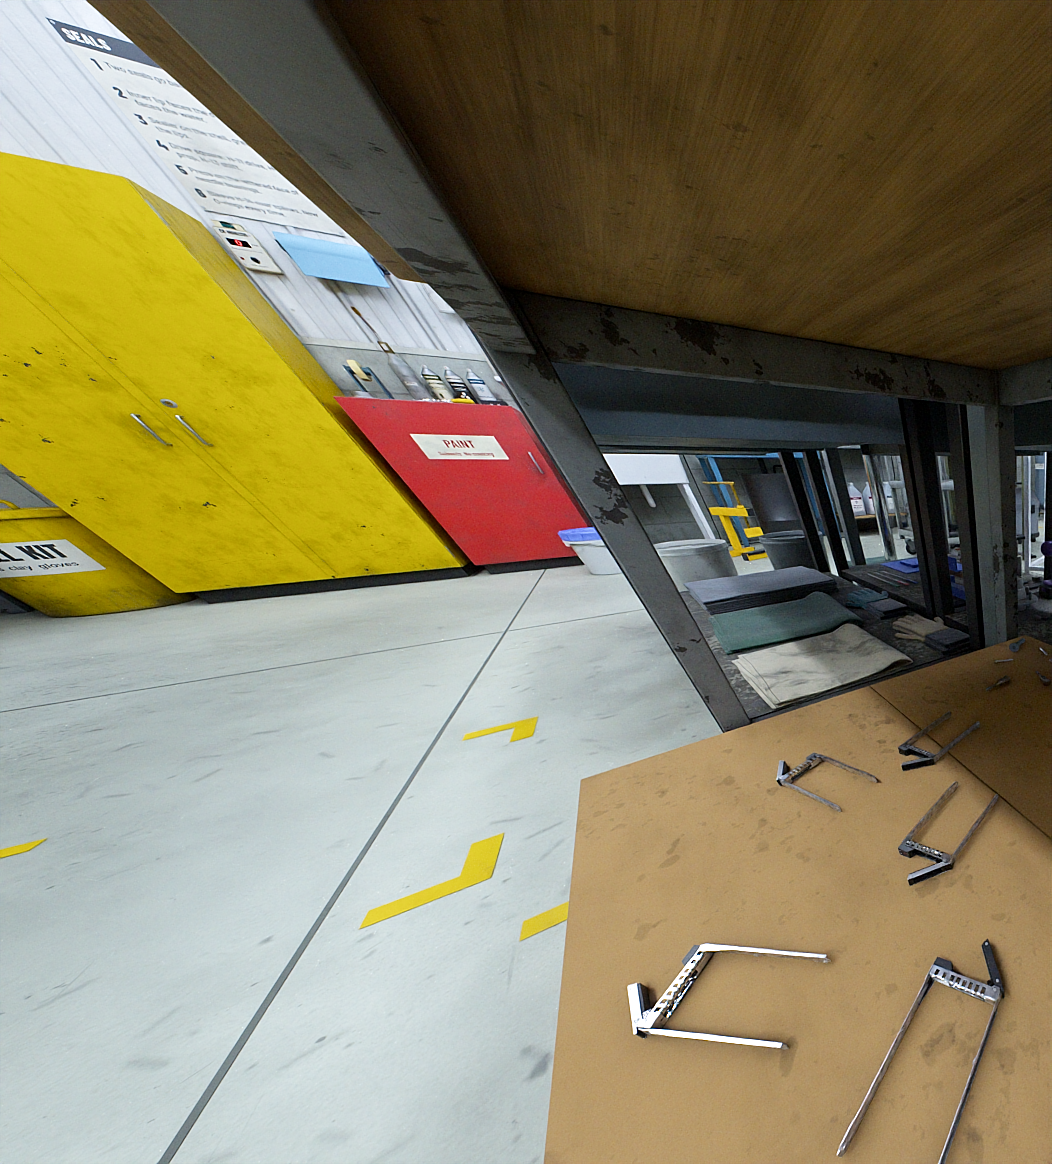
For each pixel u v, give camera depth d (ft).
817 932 1.159
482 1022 1.559
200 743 3.157
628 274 1.081
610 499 1.463
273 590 6.745
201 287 5.391
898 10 0.459
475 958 1.763
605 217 0.835
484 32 0.480
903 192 0.763
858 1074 0.887
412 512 7.174
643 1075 0.887
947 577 4.293
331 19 0.379
